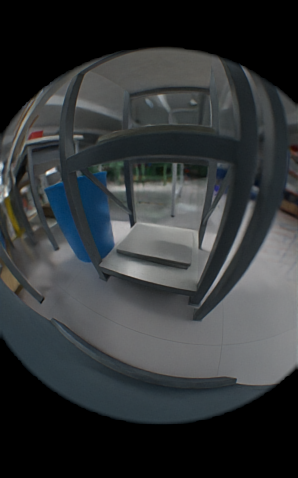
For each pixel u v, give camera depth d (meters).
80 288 0.472
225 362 0.198
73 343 0.177
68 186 0.267
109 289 0.494
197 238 0.655
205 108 2.947
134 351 0.269
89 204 0.459
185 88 0.229
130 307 0.428
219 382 0.094
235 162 0.147
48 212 0.734
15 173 0.377
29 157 0.264
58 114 1.448
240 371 0.135
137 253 0.496
